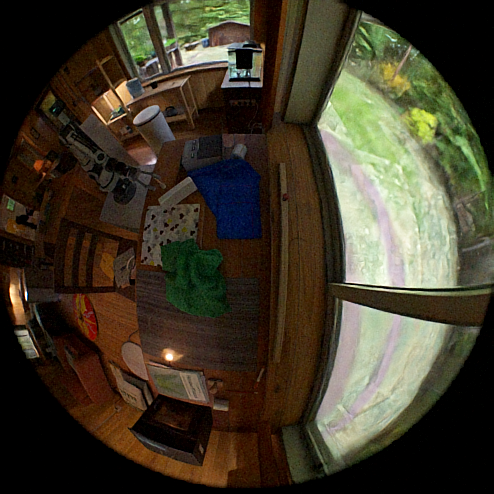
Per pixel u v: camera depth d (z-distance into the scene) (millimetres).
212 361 454
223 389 423
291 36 208
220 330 483
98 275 1214
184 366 446
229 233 527
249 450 430
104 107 985
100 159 312
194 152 537
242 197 552
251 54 544
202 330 482
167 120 1405
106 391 603
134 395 699
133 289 776
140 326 474
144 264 532
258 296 509
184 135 1570
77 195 1456
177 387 403
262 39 609
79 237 493
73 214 1386
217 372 444
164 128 1169
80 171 1573
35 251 1218
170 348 460
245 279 522
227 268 532
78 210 1395
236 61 607
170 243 538
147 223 565
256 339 476
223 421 853
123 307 1156
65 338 634
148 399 801
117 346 1043
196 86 1215
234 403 403
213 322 489
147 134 1089
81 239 510
